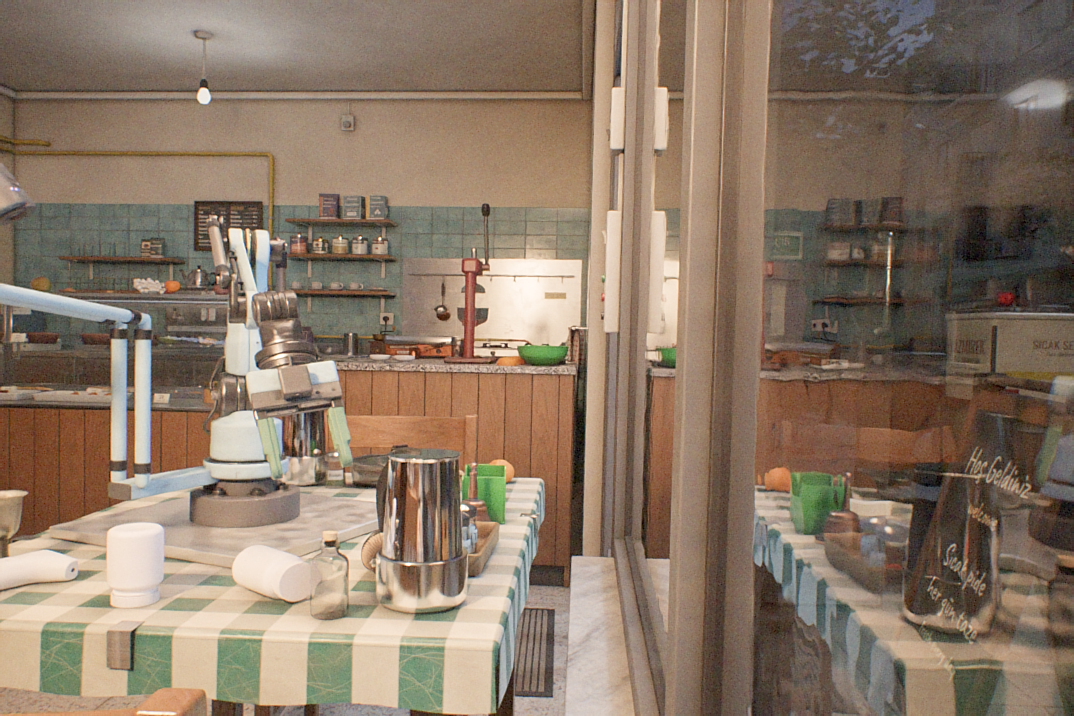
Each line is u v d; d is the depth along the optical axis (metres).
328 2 4.007
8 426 3.331
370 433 2.160
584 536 3.241
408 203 5.565
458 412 3.233
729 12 0.687
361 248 5.384
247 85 5.417
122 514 1.300
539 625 2.814
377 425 2.162
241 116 5.613
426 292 5.575
